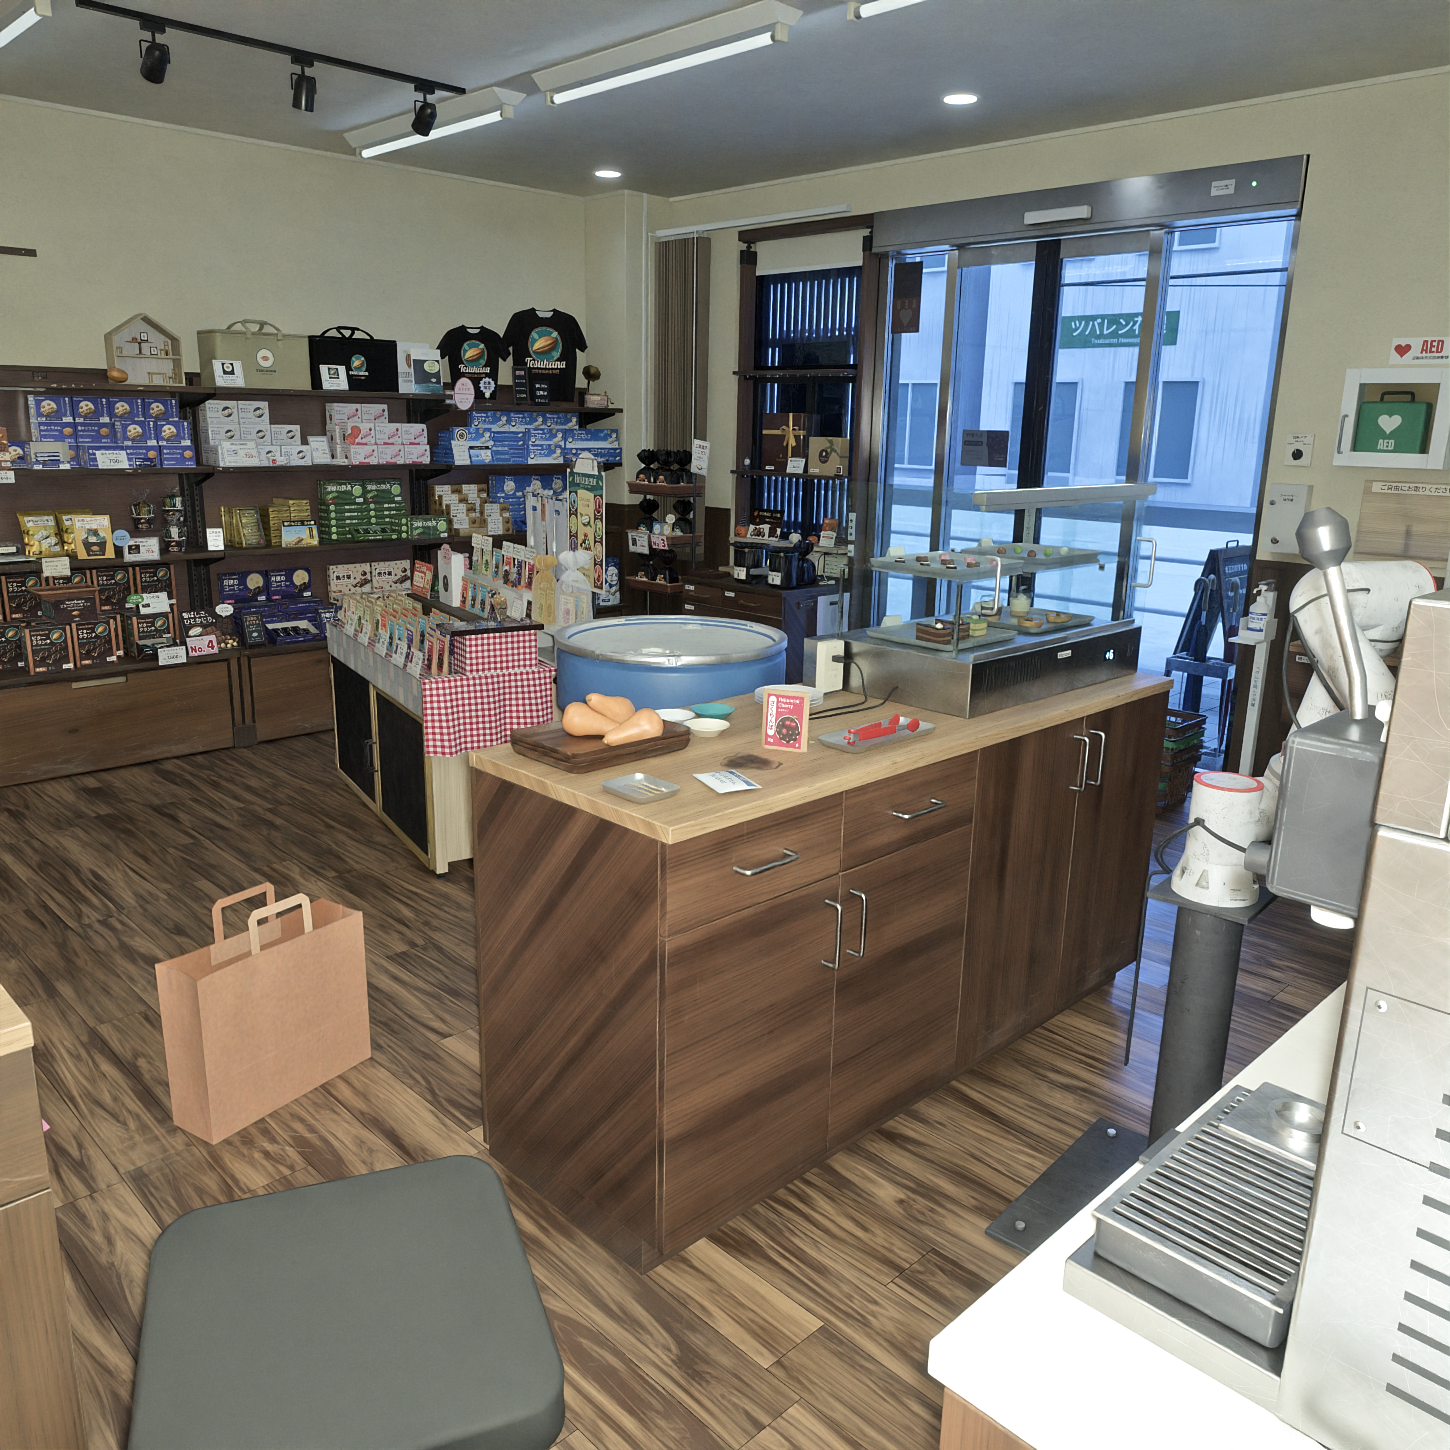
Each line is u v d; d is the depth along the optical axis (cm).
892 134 512.6
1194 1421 79.4
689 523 656.5
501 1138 249.0
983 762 256.5
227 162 540.1
